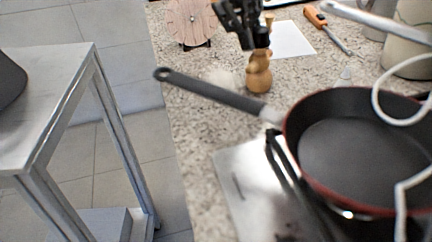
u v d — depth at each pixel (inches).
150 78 72.49
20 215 57.36
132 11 61.50
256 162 17.52
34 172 19.78
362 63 24.77
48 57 28.71
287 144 14.18
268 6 33.73
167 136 70.66
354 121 16.78
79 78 27.08
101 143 70.29
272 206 15.35
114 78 70.06
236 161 17.66
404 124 15.16
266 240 14.07
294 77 23.91
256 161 17.57
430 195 13.09
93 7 59.14
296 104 15.90
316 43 27.61
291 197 15.67
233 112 21.25
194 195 16.40
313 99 16.55
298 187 14.86
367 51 26.07
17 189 20.04
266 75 21.81
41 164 20.58
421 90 21.76
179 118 21.14
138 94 74.49
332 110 17.03
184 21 27.49
